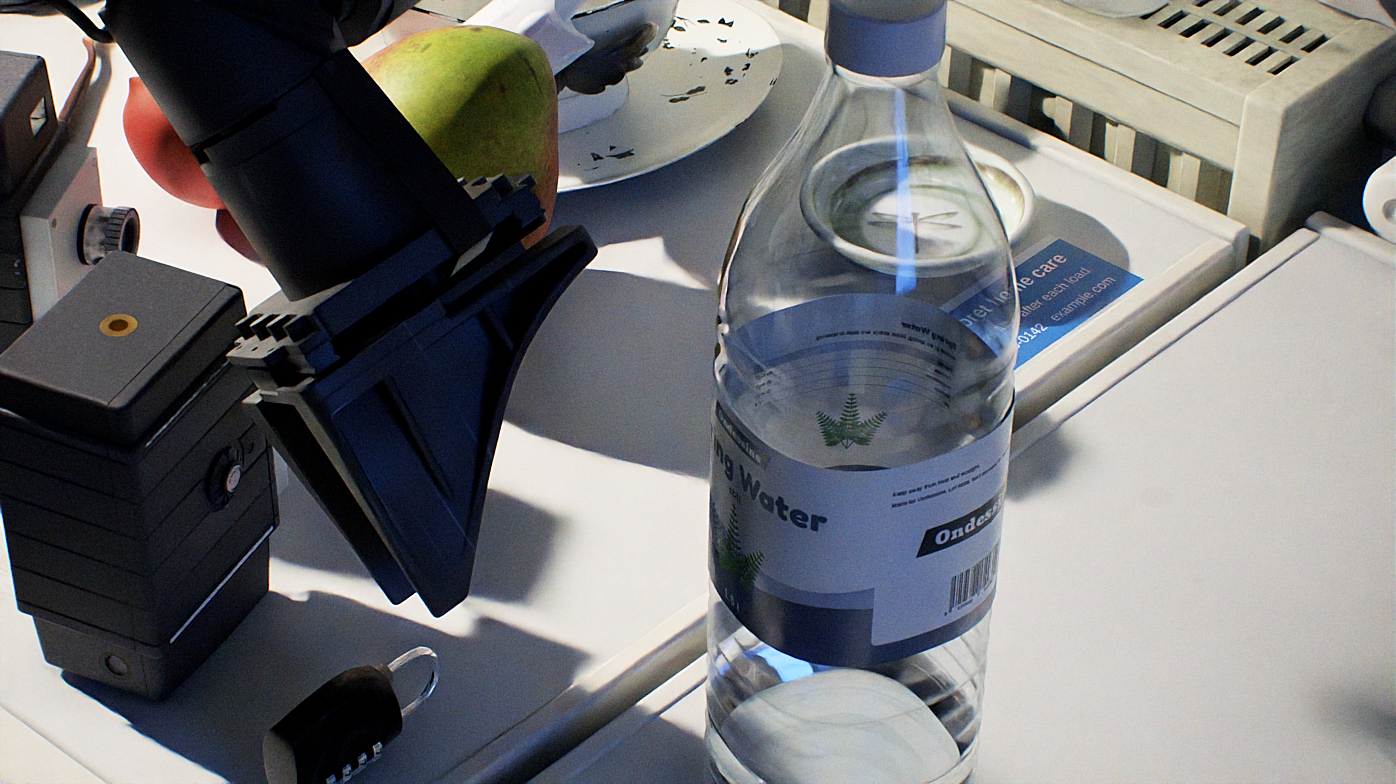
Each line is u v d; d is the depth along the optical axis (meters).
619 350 1.299
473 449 0.991
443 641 1.159
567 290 1.331
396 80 1.226
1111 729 1.127
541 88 1.236
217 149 0.975
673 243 1.359
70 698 1.134
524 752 1.117
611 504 1.221
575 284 1.334
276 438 1.027
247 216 0.984
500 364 0.989
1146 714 1.133
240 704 1.132
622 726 1.124
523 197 0.984
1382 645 1.163
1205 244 1.360
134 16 0.963
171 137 1.321
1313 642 1.164
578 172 1.382
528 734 1.120
